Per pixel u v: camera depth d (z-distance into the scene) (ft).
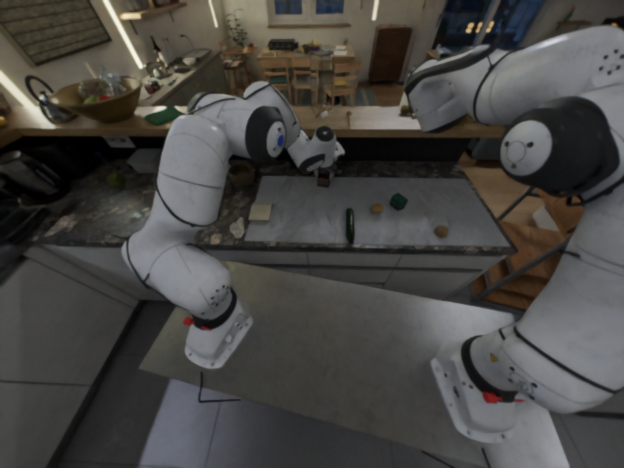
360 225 3.138
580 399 0.892
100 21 5.793
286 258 3.277
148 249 1.305
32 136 3.730
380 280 3.770
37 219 3.219
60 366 3.547
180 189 1.154
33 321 3.199
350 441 3.796
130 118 3.535
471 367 1.616
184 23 9.487
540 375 0.956
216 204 1.327
